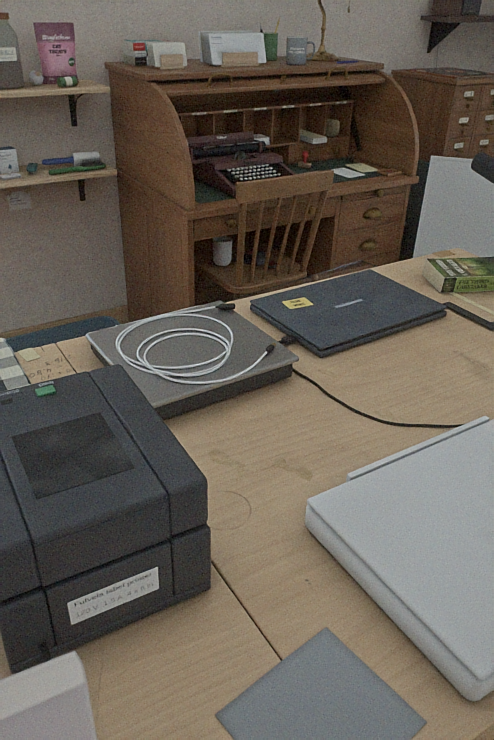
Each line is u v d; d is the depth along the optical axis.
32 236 2.653
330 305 1.194
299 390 0.983
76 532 0.529
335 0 2.885
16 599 0.531
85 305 2.929
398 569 0.626
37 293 2.779
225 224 2.309
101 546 0.550
